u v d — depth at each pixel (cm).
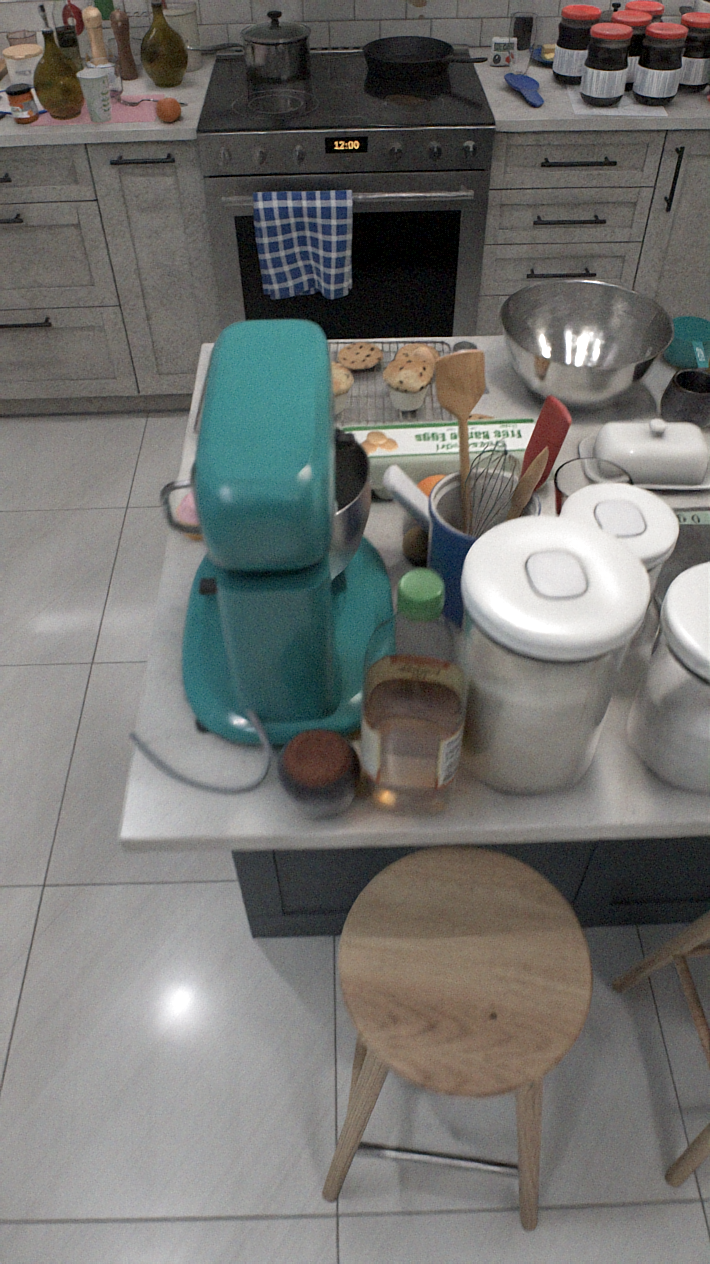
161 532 258.3
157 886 184.5
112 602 239.8
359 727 96.6
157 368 279.8
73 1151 151.6
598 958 173.0
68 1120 154.9
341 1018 166.2
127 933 177.8
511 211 246.4
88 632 232.5
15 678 222.4
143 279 258.3
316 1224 143.9
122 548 254.0
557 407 93.2
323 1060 161.2
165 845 90.9
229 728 95.4
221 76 252.3
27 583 245.0
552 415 94.0
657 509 98.3
